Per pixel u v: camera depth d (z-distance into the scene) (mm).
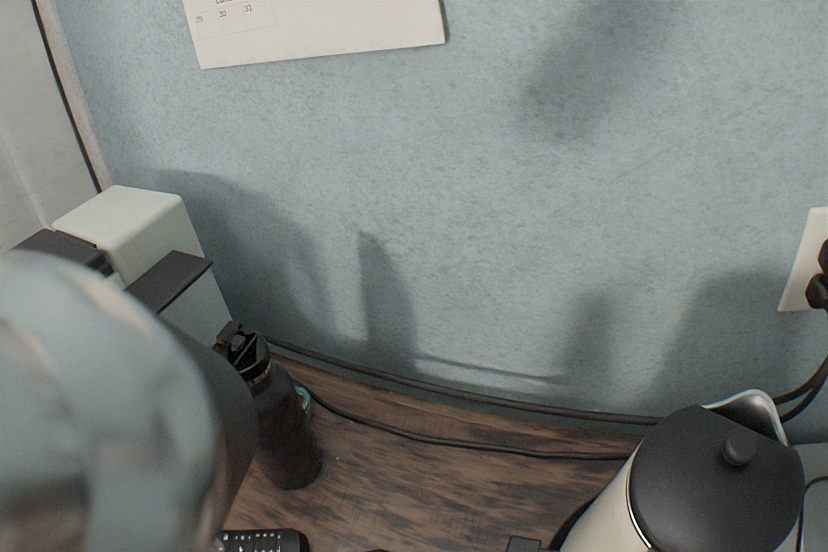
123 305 60
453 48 355
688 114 260
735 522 97
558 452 334
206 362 82
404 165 421
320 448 421
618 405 359
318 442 445
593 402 377
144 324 59
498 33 330
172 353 59
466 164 383
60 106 756
